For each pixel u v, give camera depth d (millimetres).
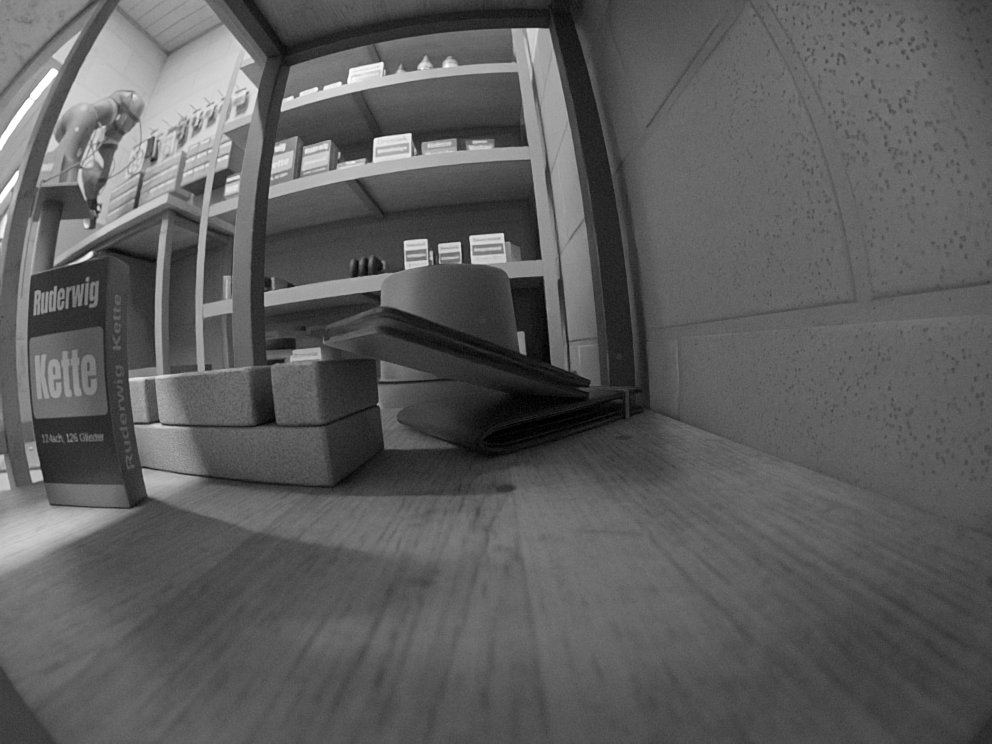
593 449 227
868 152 106
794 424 204
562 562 103
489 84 1081
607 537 115
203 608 67
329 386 191
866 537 66
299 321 1383
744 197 234
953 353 75
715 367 312
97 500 109
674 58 268
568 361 1030
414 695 52
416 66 1298
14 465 124
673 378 405
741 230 247
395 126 1282
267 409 196
